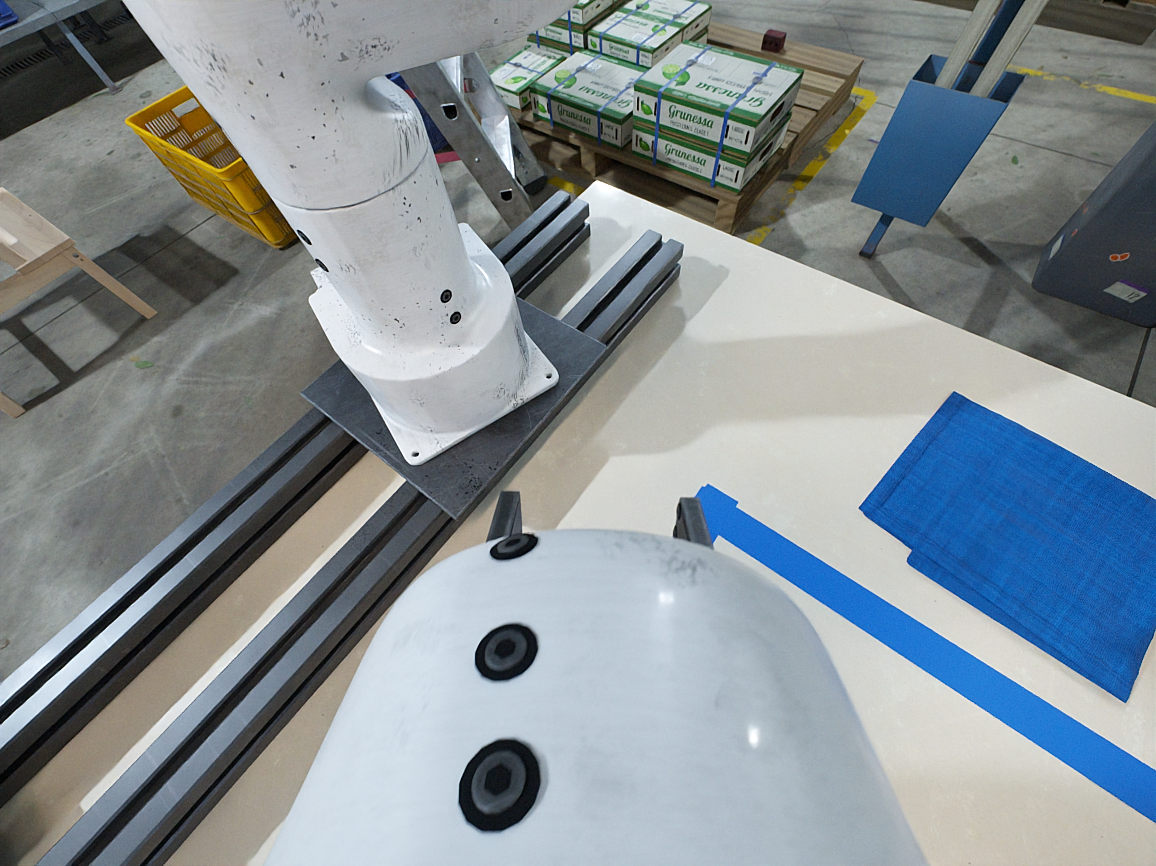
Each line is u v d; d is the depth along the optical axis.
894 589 0.321
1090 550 0.320
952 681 0.293
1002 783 0.269
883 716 0.288
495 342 0.296
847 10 2.294
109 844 0.251
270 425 1.377
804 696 0.054
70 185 2.044
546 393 0.361
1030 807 0.263
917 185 1.179
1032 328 1.353
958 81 1.089
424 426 0.335
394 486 0.384
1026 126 1.783
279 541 0.368
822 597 0.322
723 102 1.345
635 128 1.536
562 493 0.371
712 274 0.469
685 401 0.402
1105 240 1.224
